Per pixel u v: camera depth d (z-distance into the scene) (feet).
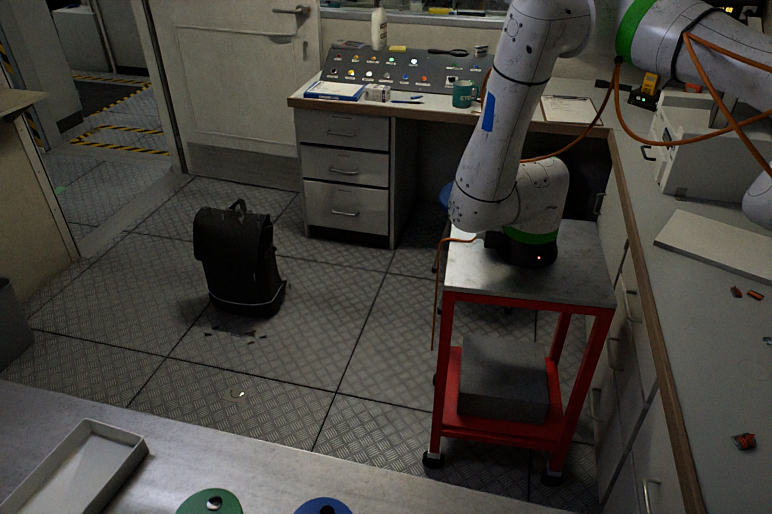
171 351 6.899
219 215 6.806
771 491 2.748
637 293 4.718
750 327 3.750
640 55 2.864
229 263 6.777
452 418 5.204
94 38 15.915
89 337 7.072
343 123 7.611
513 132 3.246
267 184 10.407
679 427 3.030
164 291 7.868
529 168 3.905
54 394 2.597
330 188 8.297
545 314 7.530
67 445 2.298
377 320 7.401
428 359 6.814
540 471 5.383
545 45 2.818
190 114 10.041
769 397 3.245
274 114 9.467
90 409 2.526
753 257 4.354
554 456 5.100
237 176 10.526
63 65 12.382
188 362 6.728
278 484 2.225
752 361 3.486
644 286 4.107
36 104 11.307
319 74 8.415
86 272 8.225
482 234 4.427
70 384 6.418
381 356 6.849
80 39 16.050
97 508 2.091
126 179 10.741
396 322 7.371
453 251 4.474
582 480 5.457
